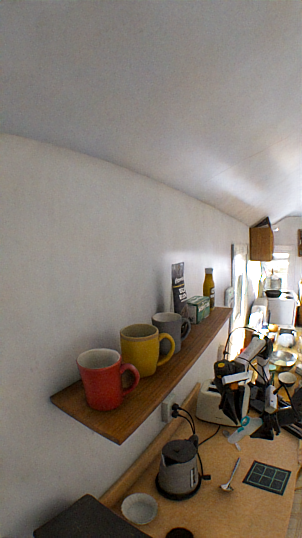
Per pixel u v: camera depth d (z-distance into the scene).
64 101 0.285
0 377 0.300
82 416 0.338
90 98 0.307
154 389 0.426
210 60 0.313
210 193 1.054
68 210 0.422
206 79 0.367
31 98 0.243
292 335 2.058
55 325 0.409
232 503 0.495
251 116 0.570
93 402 0.354
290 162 1.185
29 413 0.341
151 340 0.454
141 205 0.643
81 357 0.385
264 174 1.175
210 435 0.884
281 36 0.255
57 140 0.360
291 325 3.079
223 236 1.510
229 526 0.398
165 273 0.791
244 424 0.538
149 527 0.429
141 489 0.602
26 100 0.241
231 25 0.224
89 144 0.418
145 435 0.727
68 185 0.413
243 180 1.105
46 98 0.260
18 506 0.257
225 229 1.561
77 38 0.182
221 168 0.850
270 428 0.481
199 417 0.996
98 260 0.508
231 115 0.533
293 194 2.297
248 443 0.789
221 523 0.417
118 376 0.366
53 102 0.275
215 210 1.324
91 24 0.167
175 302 0.694
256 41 0.272
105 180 0.505
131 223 0.607
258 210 2.115
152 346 0.457
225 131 0.604
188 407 1.055
